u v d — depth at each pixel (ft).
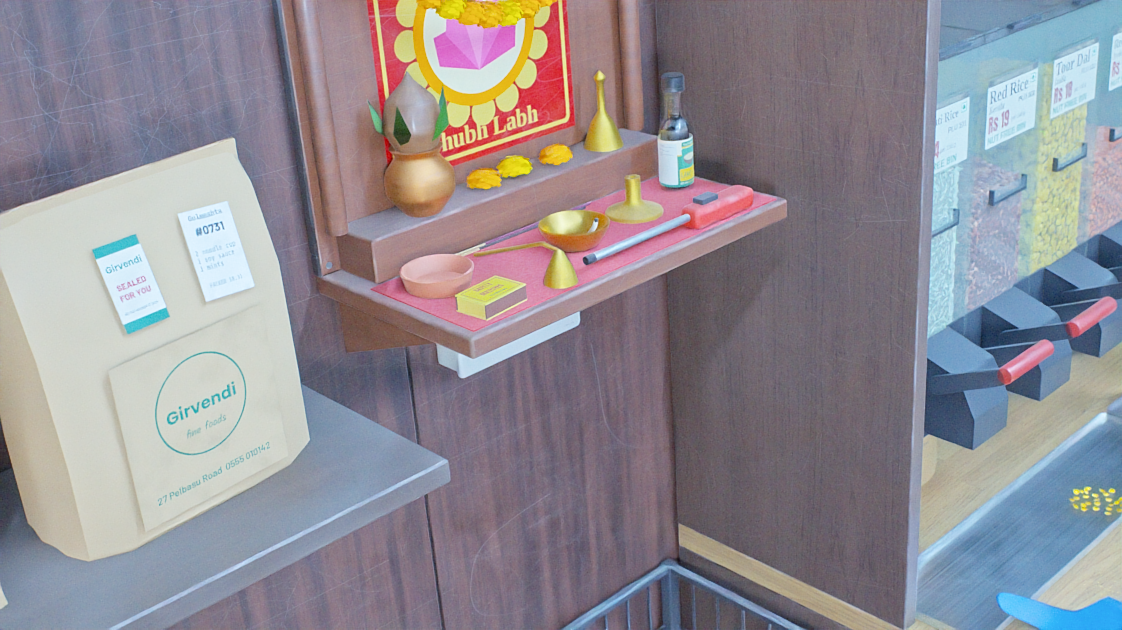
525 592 5.417
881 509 5.097
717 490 5.739
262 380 3.491
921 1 4.262
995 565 5.547
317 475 3.613
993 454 6.365
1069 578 5.456
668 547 6.016
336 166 4.113
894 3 4.336
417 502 4.882
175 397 3.292
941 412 4.999
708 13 4.910
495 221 4.469
